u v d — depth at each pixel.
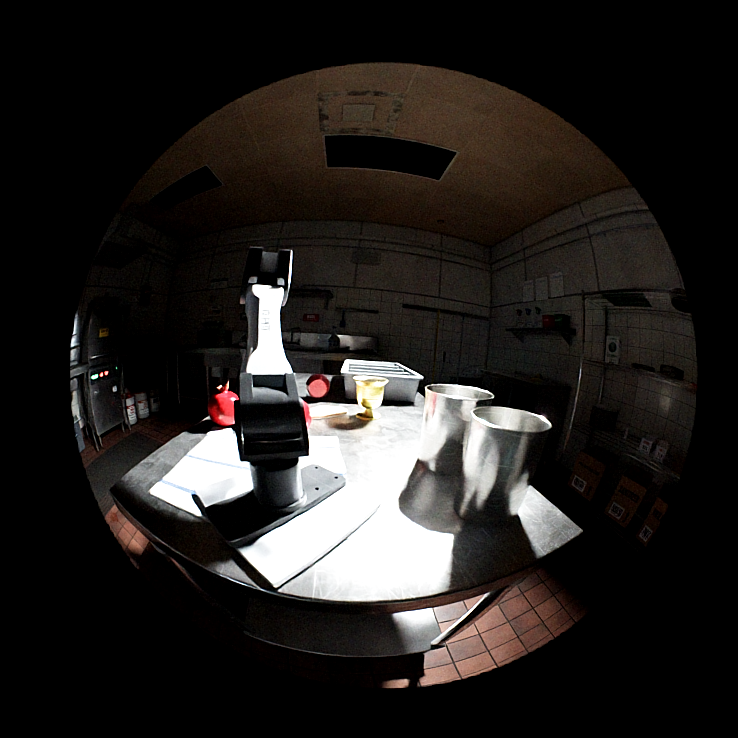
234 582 0.111
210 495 0.214
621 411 1.107
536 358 2.369
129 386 1.818
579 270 1.543
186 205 1.495
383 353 3.315
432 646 0.281
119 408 1.206
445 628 0.482
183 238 2.417
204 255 2.628
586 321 1.563
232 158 1.031
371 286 3.154
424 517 0.266
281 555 0.162
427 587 0.150
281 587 0.127
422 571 0.173
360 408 0.754
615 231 0.848
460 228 2.849
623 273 0.950
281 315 3.042
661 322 0.585
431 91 0.453
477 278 3.318
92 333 0.574
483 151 1.120
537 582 0.623
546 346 2.192
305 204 2.396
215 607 0.164
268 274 0.366
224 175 1.275
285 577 0.136
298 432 0.244
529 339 2.502
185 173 0.820
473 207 2.195
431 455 0.393
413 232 3.095
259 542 0.170
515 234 2.544
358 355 2.555
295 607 0.122
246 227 2.730
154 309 2.311
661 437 0.548
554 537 0.183
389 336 3.290
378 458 0.430
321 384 0.771
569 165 0.710
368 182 1.952
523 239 2.390
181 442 0.329
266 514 0.208
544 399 1.753
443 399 0.372
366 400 0.638
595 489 0.968
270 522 0.197
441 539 0.222
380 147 1.314
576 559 0.647
